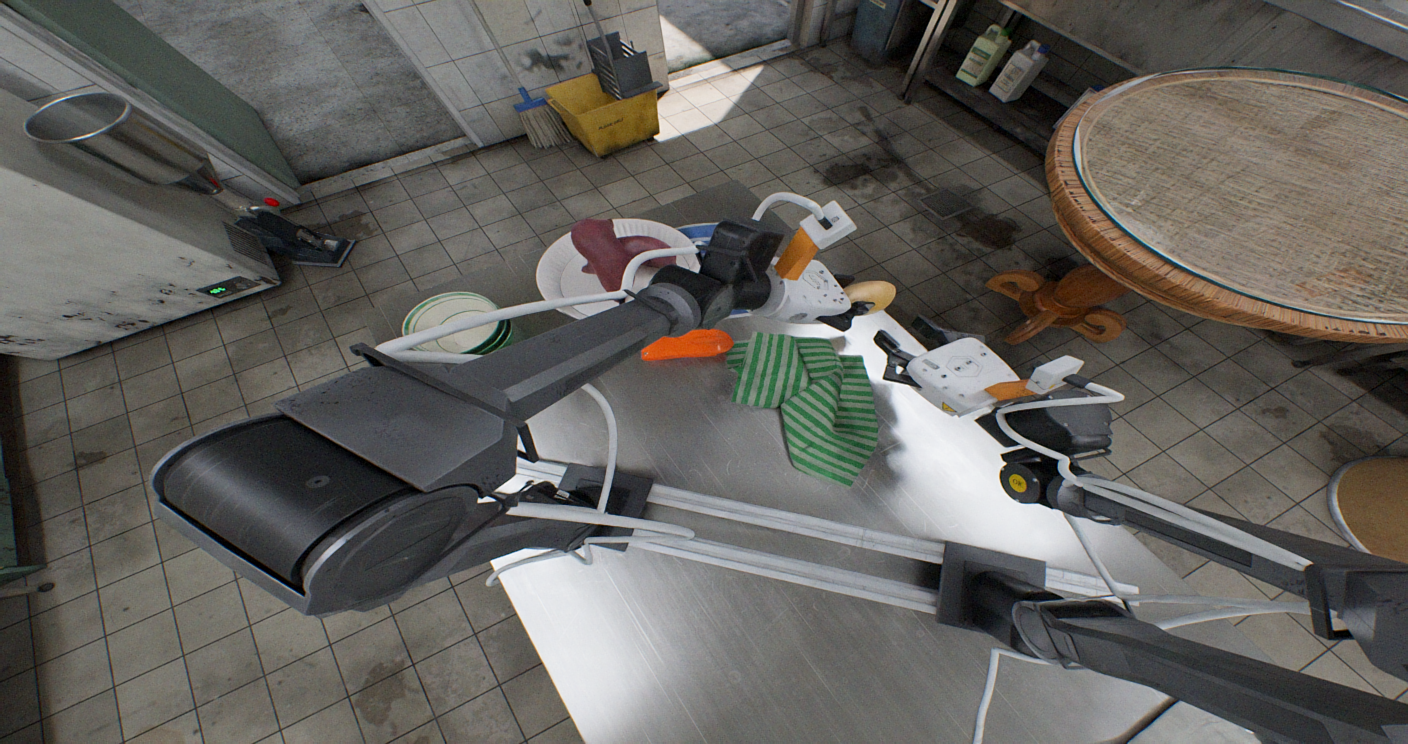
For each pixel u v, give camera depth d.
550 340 0.214
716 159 1.925
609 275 0.601
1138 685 0.475
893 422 0.600
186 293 1.486
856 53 2.226
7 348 1.389
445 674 1.152
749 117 2.036
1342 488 1.294
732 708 0.471
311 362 1.536
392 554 0.143
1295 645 1.158
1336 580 0.193
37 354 1.452
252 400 1.479
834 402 0.579
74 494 1.356
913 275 1.659
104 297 1.376
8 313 1.294
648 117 1.821
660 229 0.706
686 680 0.482
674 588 0.519
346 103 2.109
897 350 0.481
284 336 1.580
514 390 0.178
